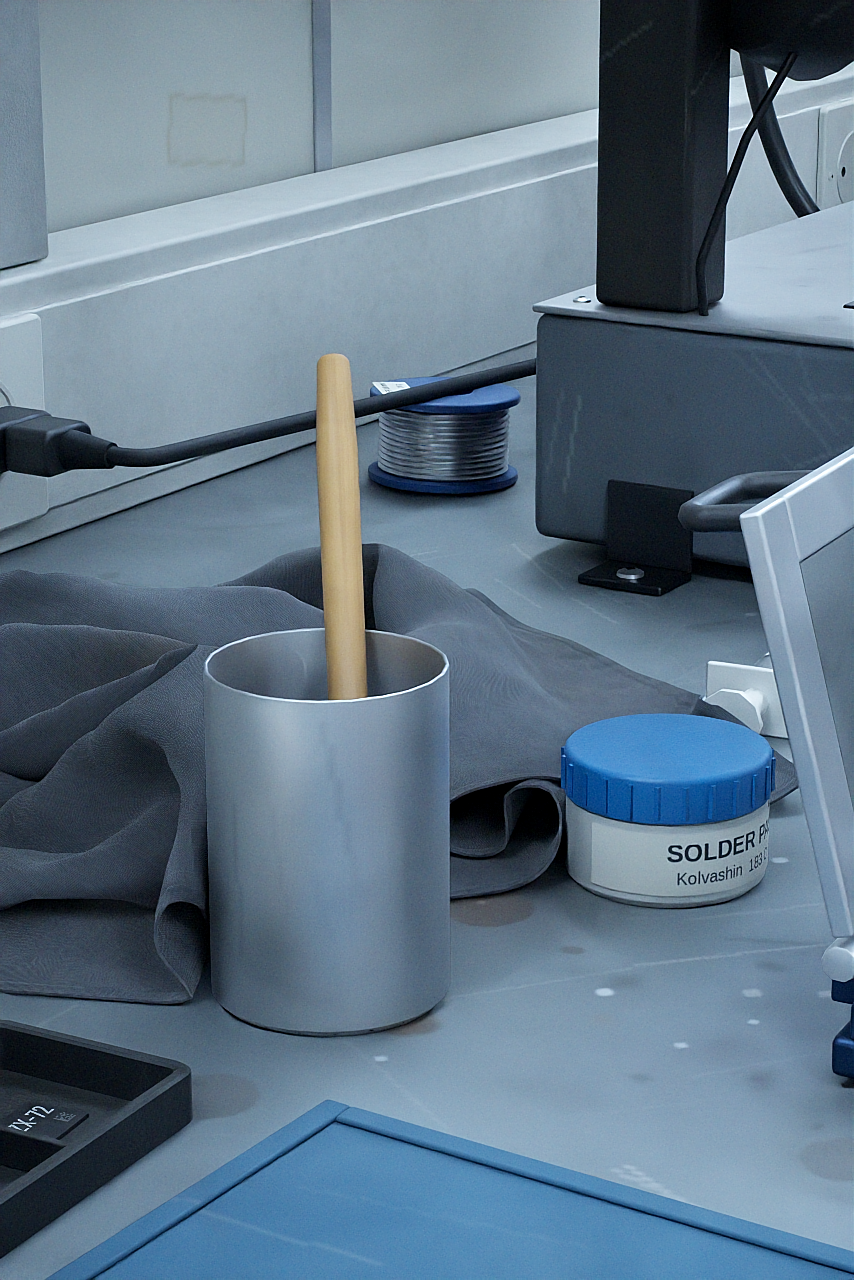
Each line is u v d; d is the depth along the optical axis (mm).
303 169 1212
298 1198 568
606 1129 601
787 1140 596
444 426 1072
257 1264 544
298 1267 543
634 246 964
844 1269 540
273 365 1119
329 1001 639
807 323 948
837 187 1510
